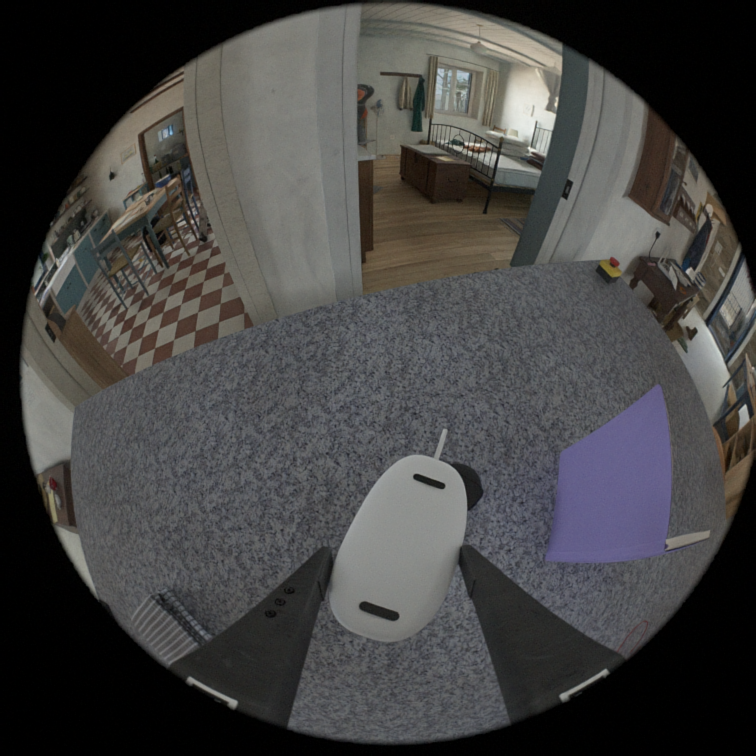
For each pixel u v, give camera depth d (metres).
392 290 0.599
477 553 0.114
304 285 0.639
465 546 0.122
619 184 0.594
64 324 0.542
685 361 1.708
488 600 0.079
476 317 0.566
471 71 2.624
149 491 0.332
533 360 0.513
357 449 0.411
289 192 0.432
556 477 0.388
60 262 1.254
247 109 0.250
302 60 0.196
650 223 0.829
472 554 0.114
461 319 0.561
